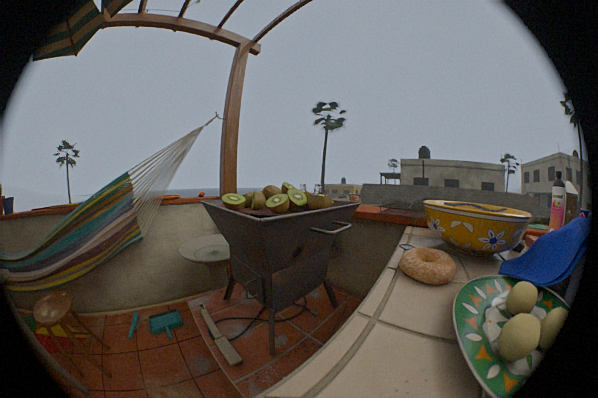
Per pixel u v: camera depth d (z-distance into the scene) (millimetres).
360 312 112
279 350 309
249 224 243
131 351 321
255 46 1030
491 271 95
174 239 972
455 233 164
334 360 65
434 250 164
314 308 495
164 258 913
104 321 389
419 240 275
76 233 326
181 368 381
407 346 61
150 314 693
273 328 308
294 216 246
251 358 273
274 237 248
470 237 137
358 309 117
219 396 283
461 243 156
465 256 164
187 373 363
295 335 368
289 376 56
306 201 387
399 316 95
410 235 321
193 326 726
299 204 365
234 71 959
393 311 103
